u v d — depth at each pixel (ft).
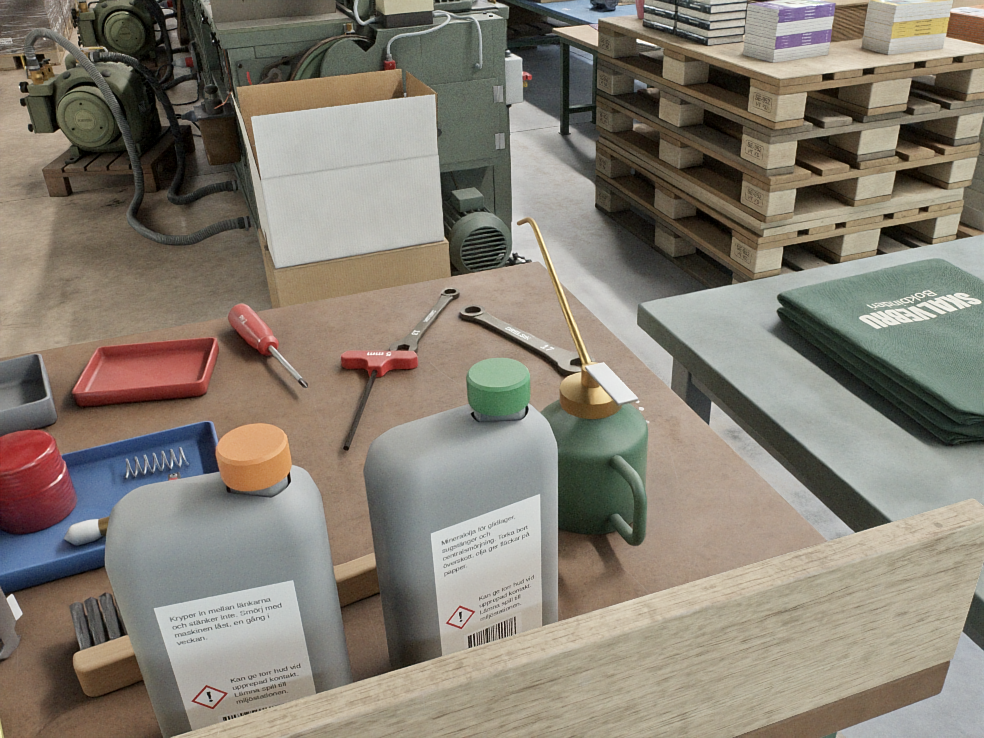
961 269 4.050
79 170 13.951
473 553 1.701
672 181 10.663
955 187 9.690
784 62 8.891
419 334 3.269
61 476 2.407
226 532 1.475
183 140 15.887
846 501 2.991
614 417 2.228
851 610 1.699
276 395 2.969
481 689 1.450
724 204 9.678
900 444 3.149
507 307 3.470
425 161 8.641
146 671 1.579
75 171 13.958
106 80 13.710
